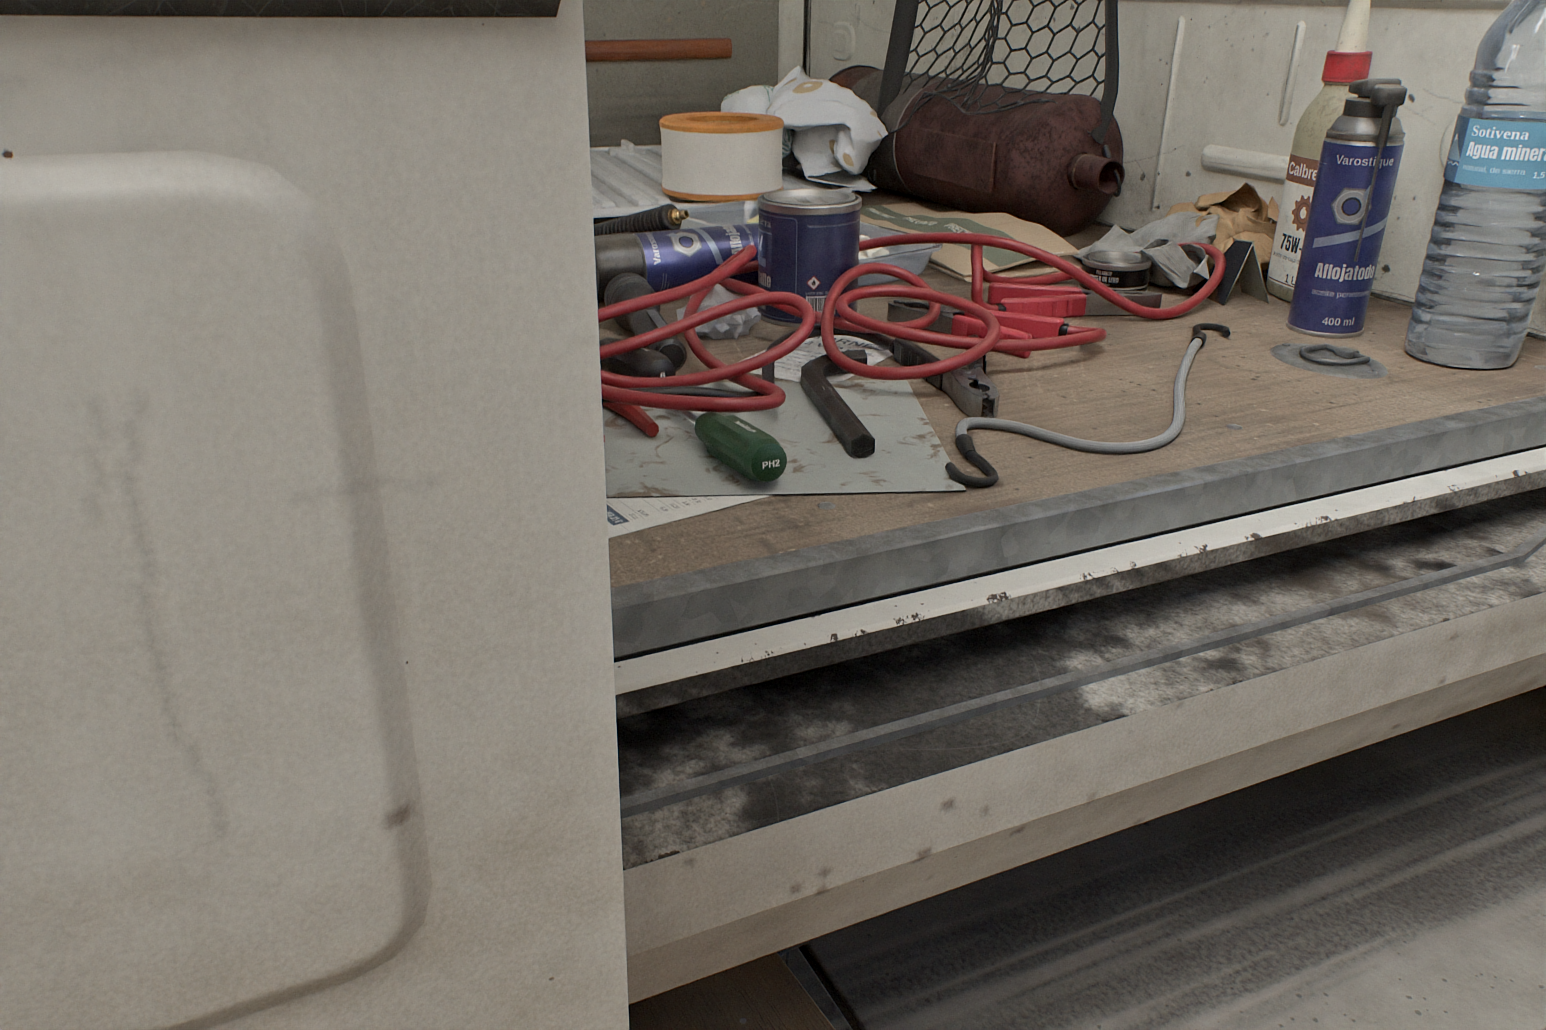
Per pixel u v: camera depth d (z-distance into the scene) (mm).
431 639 360
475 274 322
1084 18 1566
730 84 2203
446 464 340
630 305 966
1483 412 913
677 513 738
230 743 341
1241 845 1221
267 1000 384
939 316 1102
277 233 293
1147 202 1519
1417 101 1176
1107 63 1465
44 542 299
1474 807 1282
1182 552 766
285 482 318
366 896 382
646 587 647
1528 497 986
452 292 321
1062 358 1043
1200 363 1031
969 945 1092
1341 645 768
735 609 662
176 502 308
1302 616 789
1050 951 1086
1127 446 832
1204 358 1045
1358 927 1119
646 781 633
